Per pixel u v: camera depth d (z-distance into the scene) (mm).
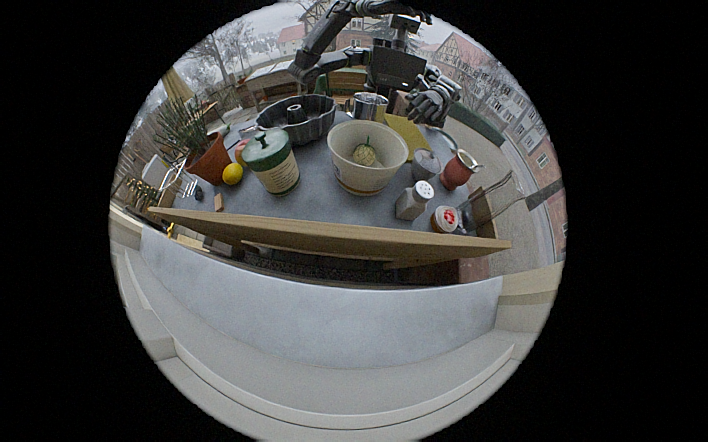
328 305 142
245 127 451
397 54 260
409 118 234
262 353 112
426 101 182
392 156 295
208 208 309
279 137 214
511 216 1279
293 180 295
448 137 617
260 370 79
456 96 179
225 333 118
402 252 231
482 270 371
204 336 86
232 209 306
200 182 349
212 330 110
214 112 2065
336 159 239
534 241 1067
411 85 405
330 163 350
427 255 250
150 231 166
